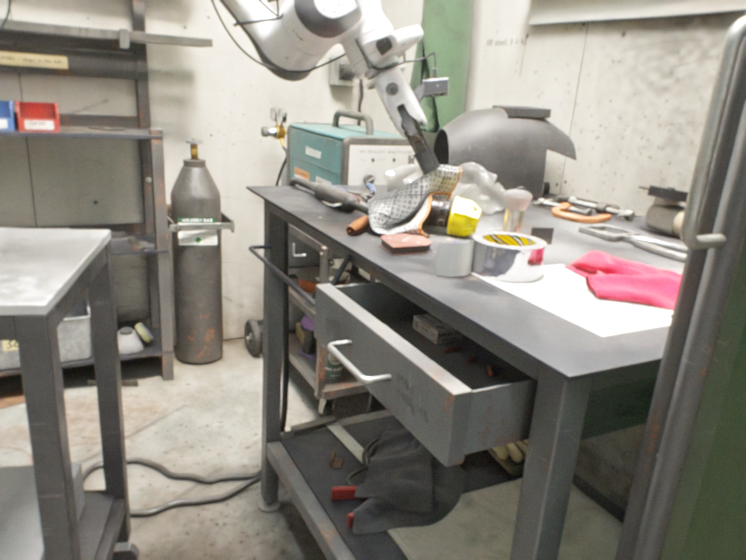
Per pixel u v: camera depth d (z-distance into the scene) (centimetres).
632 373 66.3
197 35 223.4
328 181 188.6
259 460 186.0
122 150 224.0
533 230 104.4
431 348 91.6
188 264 228.7
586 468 164.5
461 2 182.5
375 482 143.3
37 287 87.3
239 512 163.7
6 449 183.5
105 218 228.5
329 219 113.9
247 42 231.9
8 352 202.7
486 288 80.3
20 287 86.8
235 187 246.8
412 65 220.3
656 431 54.9
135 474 176.2
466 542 127.5
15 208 214.3
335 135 181.6
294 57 99.2
